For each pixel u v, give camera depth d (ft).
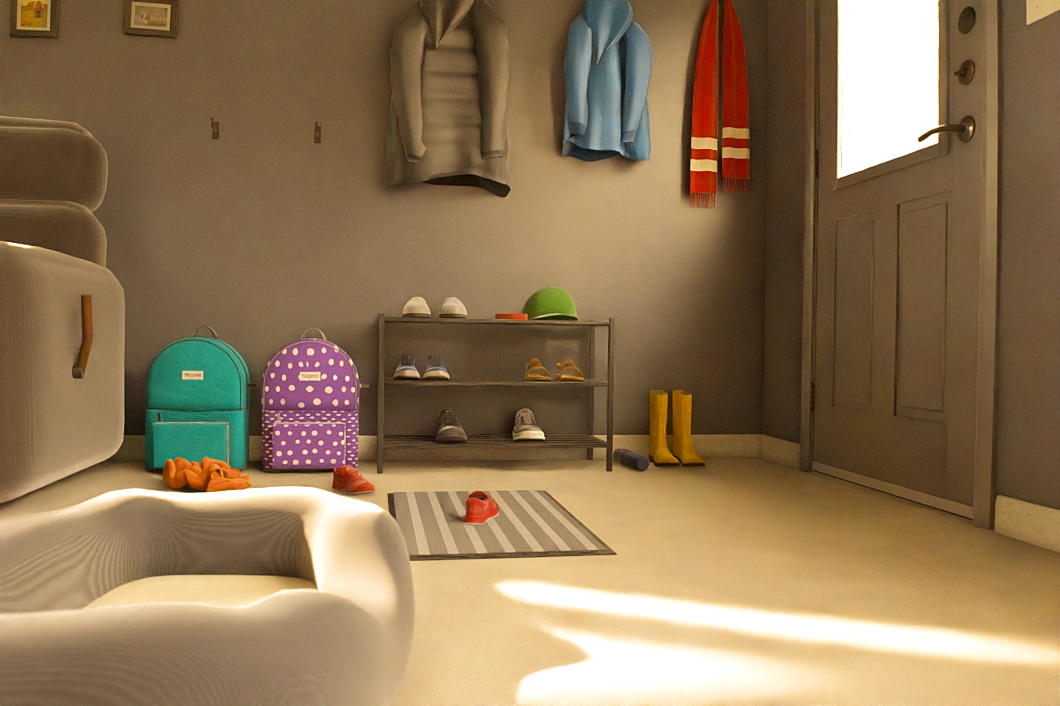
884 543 5.947
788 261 9.865
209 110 9.396
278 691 2.380
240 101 9.448
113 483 7.865
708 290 10.364
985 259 6.442
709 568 5.259
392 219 9.744
